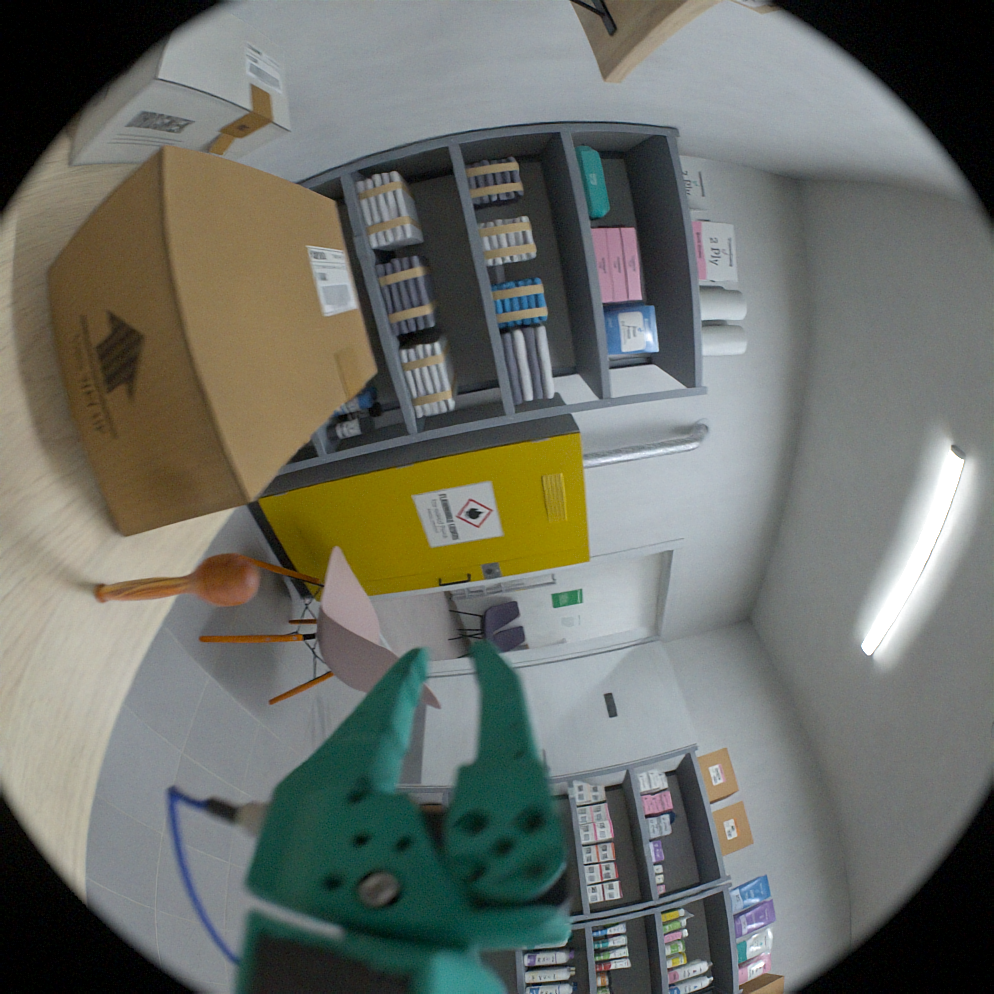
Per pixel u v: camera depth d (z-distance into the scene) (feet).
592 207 3.289
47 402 0.404
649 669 8.599
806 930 1.842
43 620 0.352
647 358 5.540
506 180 3.205
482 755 0.267
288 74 0.876
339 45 0.772
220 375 0.553
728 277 3.639
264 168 2.094
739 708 7.399
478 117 2.363
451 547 5.477
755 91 1.167
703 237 3.373
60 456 0.458
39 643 0.323
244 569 0.495
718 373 5.691
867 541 4.606
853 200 2.578
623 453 5.899
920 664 2.977
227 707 3.686
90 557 0.533
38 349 0.344
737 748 6.607
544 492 5.048
